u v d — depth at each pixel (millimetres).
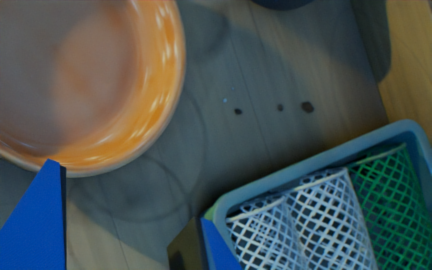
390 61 544
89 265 469
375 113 559
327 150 540
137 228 483
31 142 454
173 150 497
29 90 455
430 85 521
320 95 543
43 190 158
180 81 471
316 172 518
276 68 532
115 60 478
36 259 141
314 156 488
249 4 529
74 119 465
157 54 484
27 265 139
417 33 518
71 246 466
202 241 172
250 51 526
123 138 469
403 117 549
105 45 476
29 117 455
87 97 468
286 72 535
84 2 474
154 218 488
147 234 485
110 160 451
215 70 514
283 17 538
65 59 465
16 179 458
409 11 519
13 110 452
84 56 470
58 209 155
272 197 490
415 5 513
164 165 494
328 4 554
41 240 146
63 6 468
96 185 476
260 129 522
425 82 524
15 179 458
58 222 152
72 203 469
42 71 459
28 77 456
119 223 479
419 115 536
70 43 467
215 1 520
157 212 489
